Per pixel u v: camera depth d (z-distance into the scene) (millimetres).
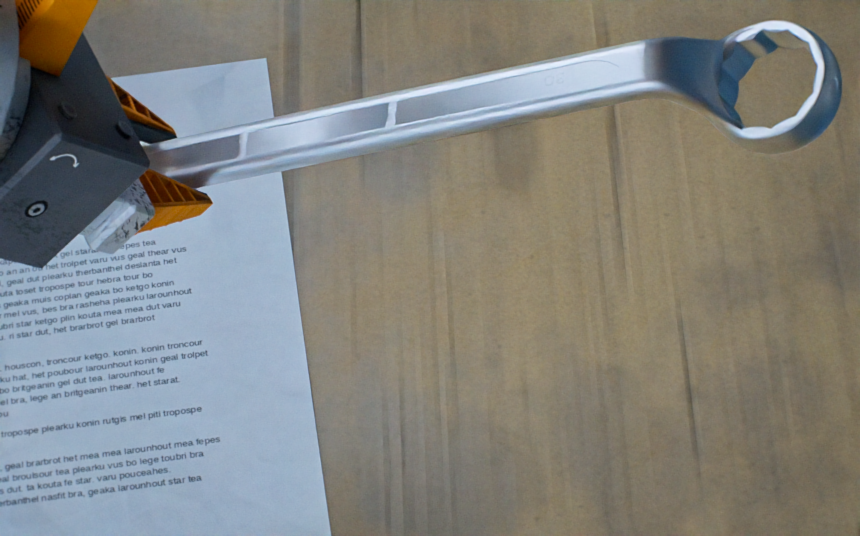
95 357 821
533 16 915
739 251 845
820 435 798
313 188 865
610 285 837
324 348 822
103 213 656
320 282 840
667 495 785
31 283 840
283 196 862
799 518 778
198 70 900
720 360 817
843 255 843
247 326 828
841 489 785
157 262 845
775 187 862
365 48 906
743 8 916
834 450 794
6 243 641
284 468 792
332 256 846
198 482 789
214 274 841
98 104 644
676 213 856
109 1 924
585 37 908
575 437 799
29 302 835
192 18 917
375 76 897
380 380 814
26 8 611
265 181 867
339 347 823
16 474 792
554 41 907
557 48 905
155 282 840
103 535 777
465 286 838
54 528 779
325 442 799
